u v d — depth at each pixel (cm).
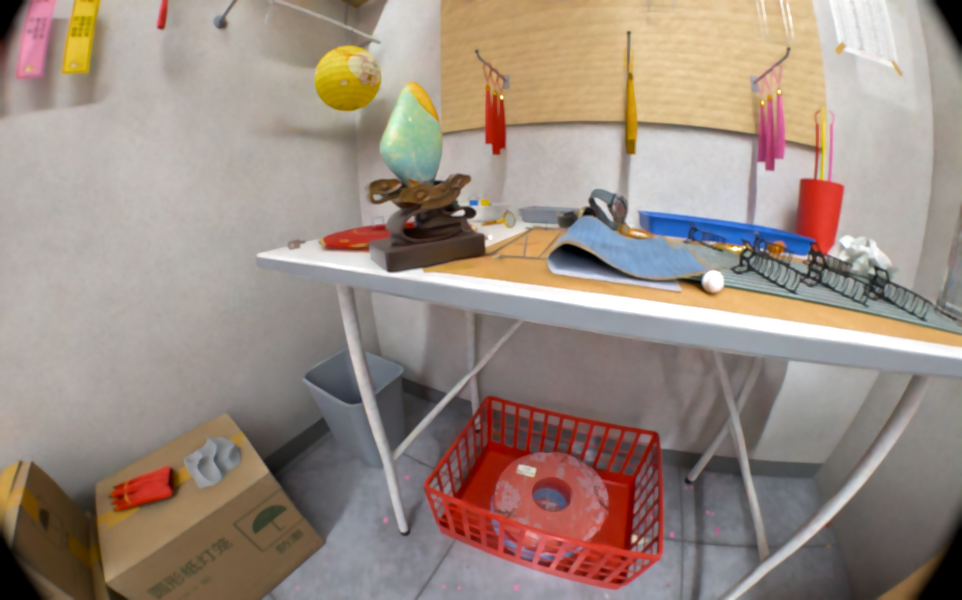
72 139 18.4
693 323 14.1
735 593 22.6
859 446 33.5
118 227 32.1
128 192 32.8
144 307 39.3
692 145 49.7
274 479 42.8
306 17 57.9
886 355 7.4
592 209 44.3
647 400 72.2
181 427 46.1
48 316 18.6
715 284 15.8
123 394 33.5
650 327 15.4
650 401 71.8
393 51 73.3
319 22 62.3
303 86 66.3
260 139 59.7
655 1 39.8
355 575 46.3
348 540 55.3
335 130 81.3
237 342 62.4
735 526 46.8
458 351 97.8
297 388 81.4
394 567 49.9
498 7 55.3
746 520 47.0
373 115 84.1
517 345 86.4
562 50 53.8
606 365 75.2
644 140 54.4
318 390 71.3
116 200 30.6
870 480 24.8
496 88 63.8
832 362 9.8
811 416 47.6
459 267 24.2
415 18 66.4
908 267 25.2
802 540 16.6
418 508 67.5
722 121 43.7
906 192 21.9
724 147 46.3
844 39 19.9
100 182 26.5
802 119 33.7
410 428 98.7
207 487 34.2
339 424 76.1
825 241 31.7
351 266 26.0
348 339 41.5
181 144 41.3
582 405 82.4
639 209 60.0
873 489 22.5
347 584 43.6
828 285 16.0
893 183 24.0
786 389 51.1
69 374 22.1
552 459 71.8
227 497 33.9
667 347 65.8
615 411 77.9
